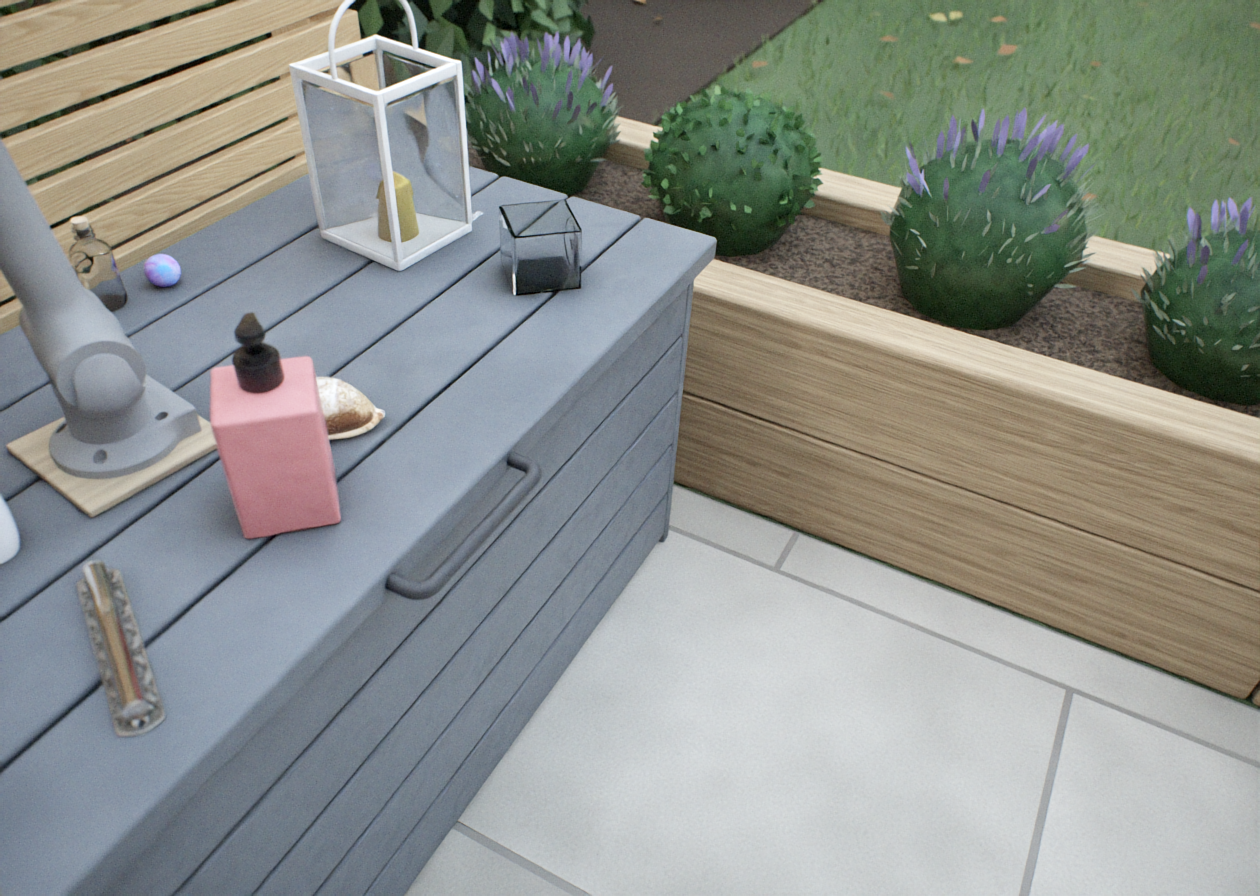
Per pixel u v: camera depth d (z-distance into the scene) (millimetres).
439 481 892
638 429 1304
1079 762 1342
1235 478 1243
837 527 1601
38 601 770
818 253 1644
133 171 1218
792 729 1357
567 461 1134
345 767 906
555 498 1130
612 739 1332
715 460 1643
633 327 1109
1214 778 1335
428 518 856
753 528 1648
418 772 1054
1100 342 1478
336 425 911
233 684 720
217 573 800
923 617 1520
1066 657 1475
